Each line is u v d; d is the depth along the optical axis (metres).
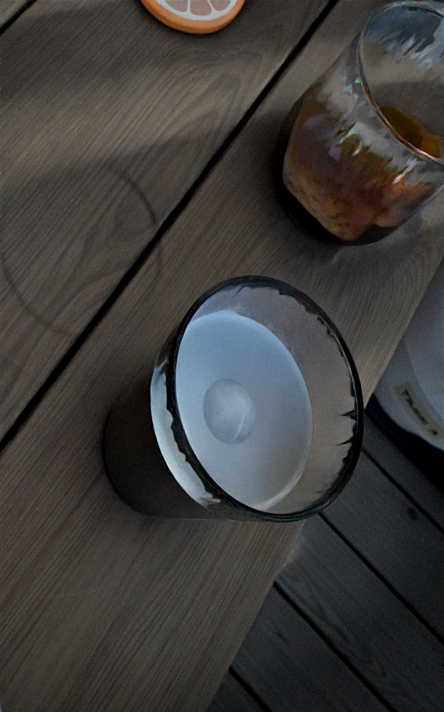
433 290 1.108
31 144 0.386
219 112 0.418
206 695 0.312
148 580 0.323
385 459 1.296
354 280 0.398
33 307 0.356
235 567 0.333
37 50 0.407
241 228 0.395
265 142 0.417
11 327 0.350
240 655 1.135
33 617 0.309
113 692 0.305
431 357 1.094
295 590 1.186
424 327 1.108
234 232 0.393
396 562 1.236
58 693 0.301
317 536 1.224
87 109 0.401
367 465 1.285
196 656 0.316
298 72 0.440
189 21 0.426
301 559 1.205
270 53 0.441
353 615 1.191
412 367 1.134
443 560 1.254
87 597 0.316
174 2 0.429
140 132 0.403
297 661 1.149
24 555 0.316
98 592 0.317
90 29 0.420
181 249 0.383
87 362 0.352
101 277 0.368
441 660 1.195
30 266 0.363
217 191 0.400
